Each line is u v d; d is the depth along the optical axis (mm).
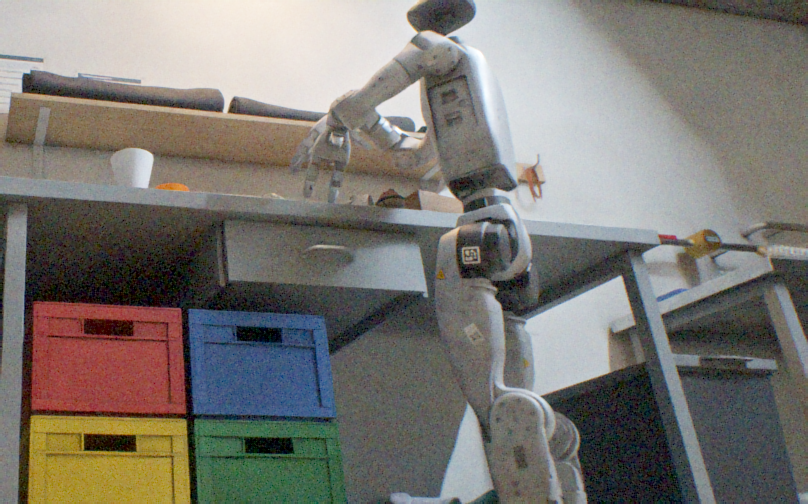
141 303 2149
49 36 2537
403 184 2583
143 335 1546
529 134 2779
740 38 3225
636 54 3057
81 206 1609
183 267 1913
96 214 1645
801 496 1969
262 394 1546
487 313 1320
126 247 1808
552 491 1187
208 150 2416
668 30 3152
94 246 1800
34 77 2181
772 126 3052
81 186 1593
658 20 3164
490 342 1307
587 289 1997
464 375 1317
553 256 1892
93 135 2326
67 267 1916
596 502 2036
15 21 2535
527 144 2759
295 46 2725
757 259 2763
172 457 1462
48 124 2267
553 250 1858
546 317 2488
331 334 2019
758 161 2959
